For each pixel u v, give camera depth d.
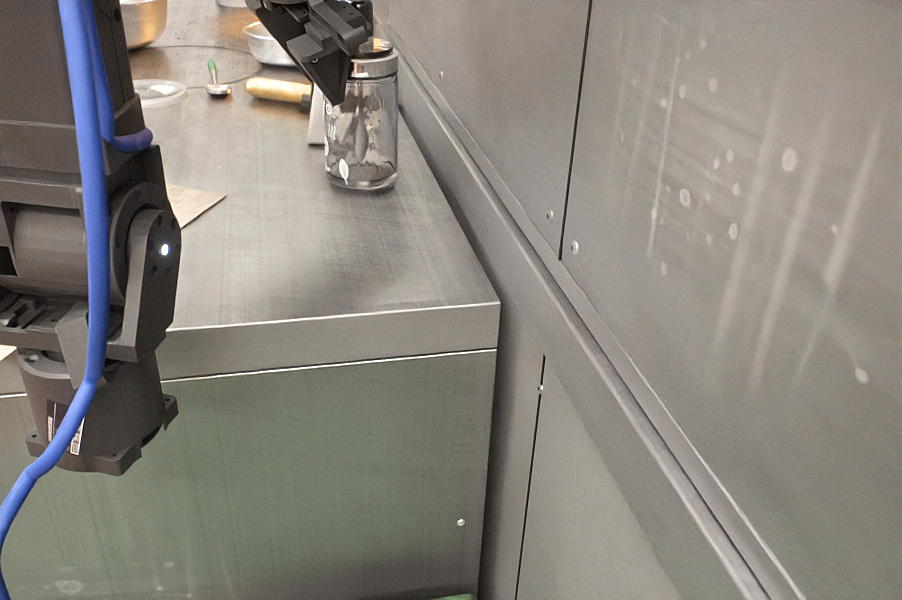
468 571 0.687
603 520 0.442
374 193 0.706
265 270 0.576
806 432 0.266
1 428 0.515
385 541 0.645
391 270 0.584
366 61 0.651
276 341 0.528
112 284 0.357
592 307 0.439
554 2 0.462
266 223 0.644
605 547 0.442
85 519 0.567
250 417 0.553
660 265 0.360
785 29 0.261
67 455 0.387
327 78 0.641
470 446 0.613
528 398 0.564
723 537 0.319
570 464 0.488
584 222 0.444
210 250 0.600
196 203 0.668
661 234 0.356
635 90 0.370
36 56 0.313
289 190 0.704
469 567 0.684
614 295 0.411
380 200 0.693
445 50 0.749
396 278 0.574
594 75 0.414
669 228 0.349
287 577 0.641
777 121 0.269
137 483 0.560
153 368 0.398
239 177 0.725
